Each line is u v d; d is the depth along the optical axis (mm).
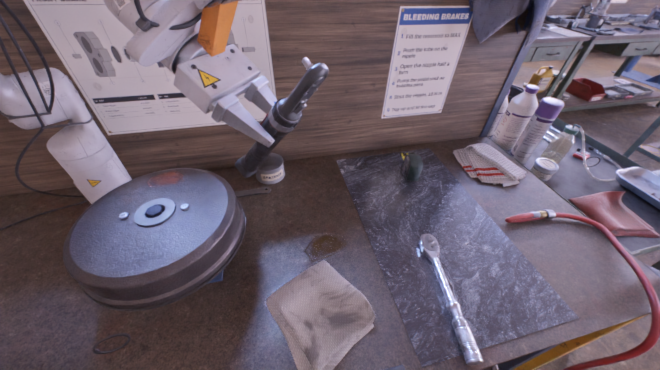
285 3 568
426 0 632
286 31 603
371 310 473
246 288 532
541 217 678
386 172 815
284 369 433
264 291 529
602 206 814
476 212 703
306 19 597
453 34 703
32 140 481
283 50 628
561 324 499
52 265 556
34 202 683
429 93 807
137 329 471
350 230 648
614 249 630
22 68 531
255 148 389
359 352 455
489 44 749
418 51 711
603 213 792
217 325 480
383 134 869
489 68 802
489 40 741
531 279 564
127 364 432
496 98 886
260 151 386
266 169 804
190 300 511
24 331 463
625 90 3236
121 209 464
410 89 782
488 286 549
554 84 2645
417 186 772
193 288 423
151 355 442
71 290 518
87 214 453
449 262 589
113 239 418
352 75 710
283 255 590
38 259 565
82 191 616
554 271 582
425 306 515
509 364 996
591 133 2806
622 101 3097
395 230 650
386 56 699
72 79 564
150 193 495
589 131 2836
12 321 474
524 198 751
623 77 4123
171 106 648
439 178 802
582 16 2952
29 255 571
